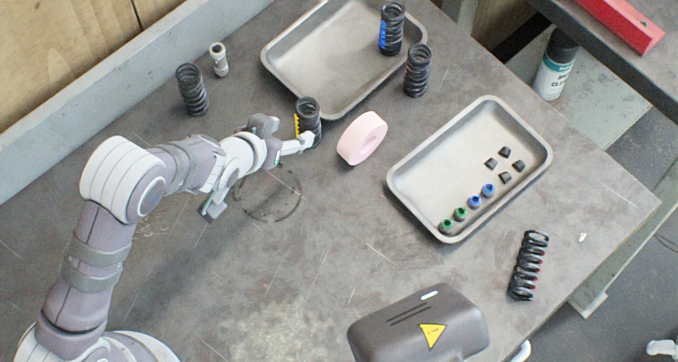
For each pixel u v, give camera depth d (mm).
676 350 1939
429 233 1132
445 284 673
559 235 1130
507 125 1189
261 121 980
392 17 1161
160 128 1196
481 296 1097
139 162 712
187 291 1101
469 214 1139
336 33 1255
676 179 1429
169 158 776
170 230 1135
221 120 1201
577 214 1142
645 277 2054
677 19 1266
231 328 1082
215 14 1196
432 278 1107
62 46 1082
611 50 1250
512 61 2039
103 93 1139
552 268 1112
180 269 1113
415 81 1225
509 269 1112
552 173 1166
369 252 1122
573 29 1287
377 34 1254
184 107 1210
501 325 1082
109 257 737
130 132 1194
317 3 1280
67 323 752
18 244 1128
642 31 1206
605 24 1256
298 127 1146
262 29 1262
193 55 1228
